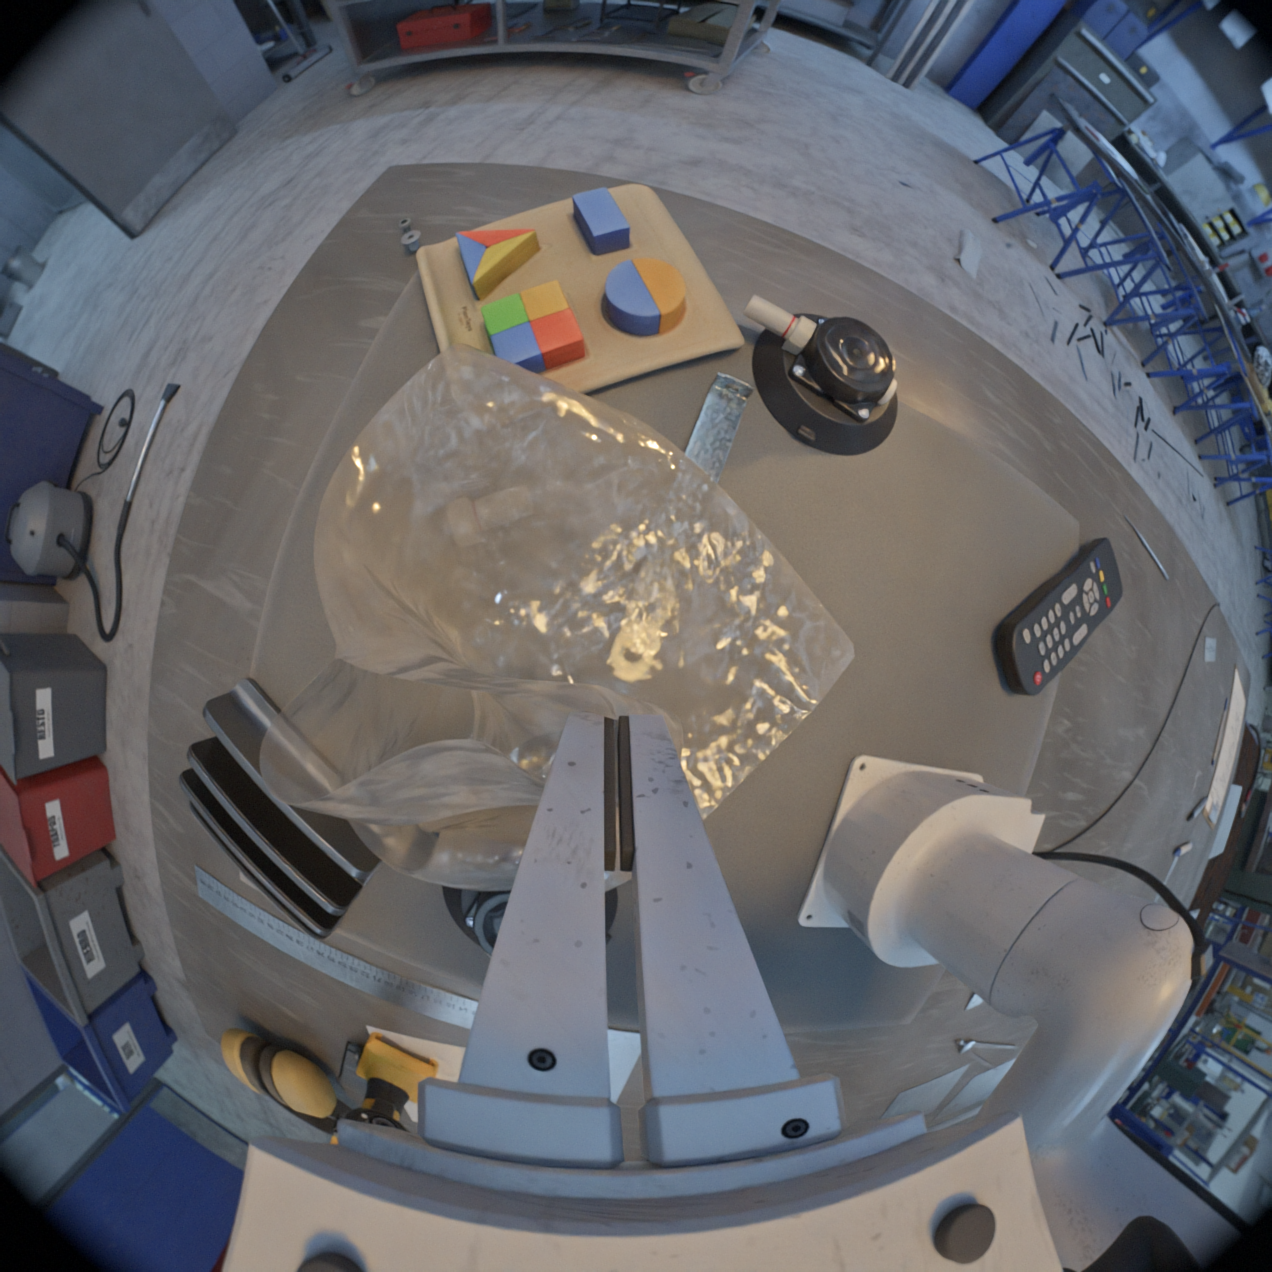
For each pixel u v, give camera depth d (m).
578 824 0.081
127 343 0.936
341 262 0.286
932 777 0.308
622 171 1.217
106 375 0.919
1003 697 0.347
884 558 0.332
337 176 1.076
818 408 0.308
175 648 0.271
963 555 0.341
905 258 1.339
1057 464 0.364
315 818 0.249
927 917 0.225
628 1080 0.312
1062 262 1.512
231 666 0.280
